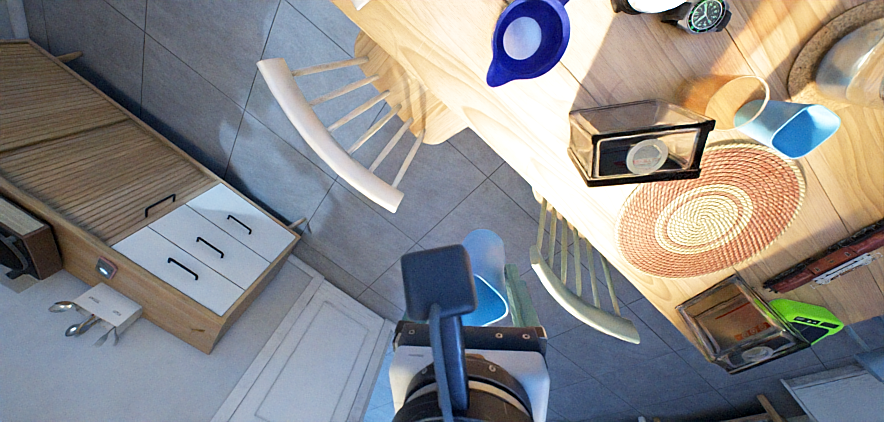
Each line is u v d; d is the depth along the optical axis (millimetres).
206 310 1118
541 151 527
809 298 571
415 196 1521
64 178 1083
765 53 377
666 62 410
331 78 1261
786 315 558
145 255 1096
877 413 1343
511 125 512
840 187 445
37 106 1143
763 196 476
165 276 1100
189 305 1093
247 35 1226
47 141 1115
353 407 1653
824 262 493
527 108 491
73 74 1313
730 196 489
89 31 1366
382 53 758
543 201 843
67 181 1085
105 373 1112
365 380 1798
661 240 567
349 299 2102
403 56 485
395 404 149
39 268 1034
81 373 1069
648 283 639
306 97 1336
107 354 1148
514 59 449
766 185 466
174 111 1537
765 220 498
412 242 1705
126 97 1551
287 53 1237
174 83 1437
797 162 440
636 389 2070
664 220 543
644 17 387
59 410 981
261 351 1526
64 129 1166
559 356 2028
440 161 1379
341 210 1683
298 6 1122
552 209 880
